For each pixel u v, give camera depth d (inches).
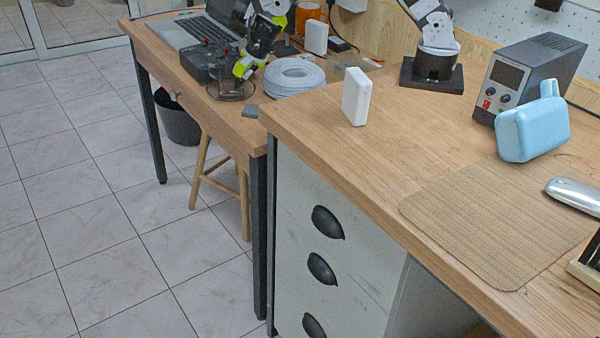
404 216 27.20
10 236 69.53
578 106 38.35
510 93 32.77
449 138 34.25
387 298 32.86
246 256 68.35
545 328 21.67
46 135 90.70
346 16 59.18
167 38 57.01
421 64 40.21
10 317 58.78
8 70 111.32
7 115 95.71
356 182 29.64
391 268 31.16
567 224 27.24
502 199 28.78
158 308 60.66
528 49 33.11
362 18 56.90
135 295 62.11
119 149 88.12
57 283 63.15
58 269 65.02
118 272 65.03
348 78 34.28
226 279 64.85
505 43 42.66
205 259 67.56
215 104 45.97
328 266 38.55
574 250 25.74
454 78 40.91
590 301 23.03
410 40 51.78
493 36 43.40
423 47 39.41
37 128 92.47
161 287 63.31
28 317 58.87
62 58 117.59
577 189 28.34
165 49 55.78
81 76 110.70
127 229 71.66
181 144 89.62
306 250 41.21
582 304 22.86
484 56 44.83
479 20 44.03
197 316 59.95
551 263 24.76
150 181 81.03
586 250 23.33
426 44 39.10
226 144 47.67
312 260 39.49
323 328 43.99
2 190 77.52
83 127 93.50
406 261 29.85
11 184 78.82
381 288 33.06
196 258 67.63
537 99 32.93
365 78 33.11
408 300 34.03
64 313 59.52
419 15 37.95
